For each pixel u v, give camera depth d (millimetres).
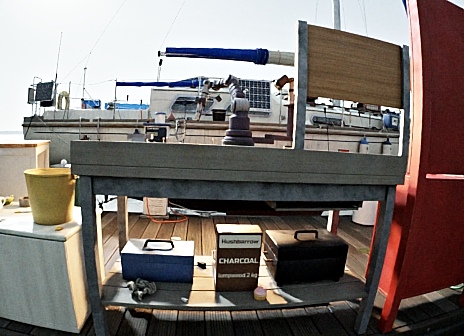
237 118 1061
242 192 1019
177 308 1037
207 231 2753
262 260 1530
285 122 4082
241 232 1148
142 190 981
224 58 4784
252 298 1123
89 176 941
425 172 1044
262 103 3490
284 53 4823
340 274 1245
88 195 948
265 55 4789
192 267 1221
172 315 1326
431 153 1104
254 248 1160
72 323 1052
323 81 983
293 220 3276
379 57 996
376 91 1010
